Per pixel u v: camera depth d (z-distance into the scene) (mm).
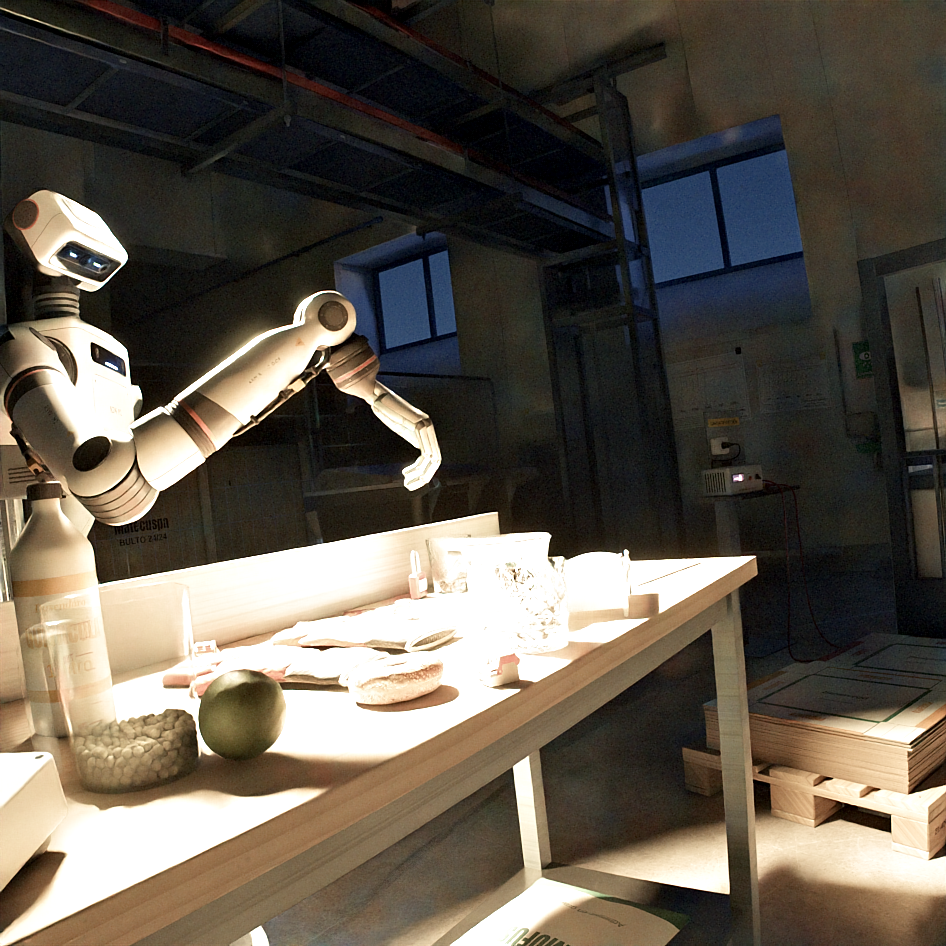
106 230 1282
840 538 6038
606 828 2153
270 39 3913
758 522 6430
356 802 544
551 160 6171
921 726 1841
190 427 831
